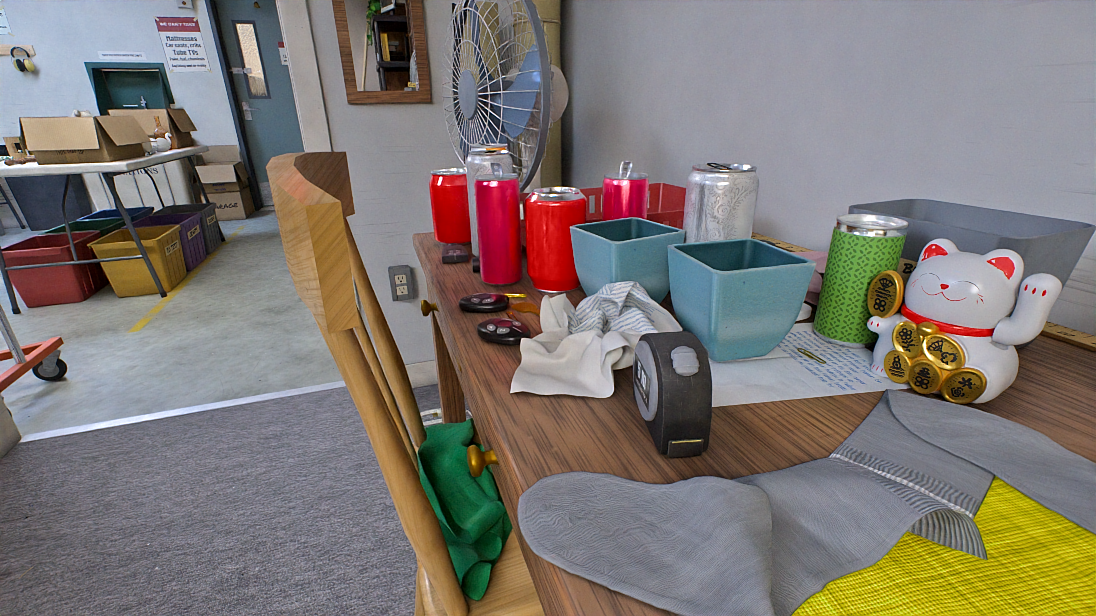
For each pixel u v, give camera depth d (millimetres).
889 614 209
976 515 259
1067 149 464
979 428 316
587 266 508
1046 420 337
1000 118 509
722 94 892
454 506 647
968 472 285
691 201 471
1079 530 248
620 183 549
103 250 2660
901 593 218
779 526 251
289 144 5245
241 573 1098
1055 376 390
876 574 227
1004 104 504
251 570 1105
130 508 1286
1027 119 488
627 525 255
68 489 1356
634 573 229
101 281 2928
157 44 4494
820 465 284
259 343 2198
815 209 738
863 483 254
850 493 254
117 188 4314
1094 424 332
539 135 916
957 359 344
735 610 203
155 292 2829
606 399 370
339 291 312
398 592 1049
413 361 1794
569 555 239
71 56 4332
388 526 1216
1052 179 477
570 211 545
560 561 236
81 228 3254
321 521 1234
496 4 1343
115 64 4444
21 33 4180
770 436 326
